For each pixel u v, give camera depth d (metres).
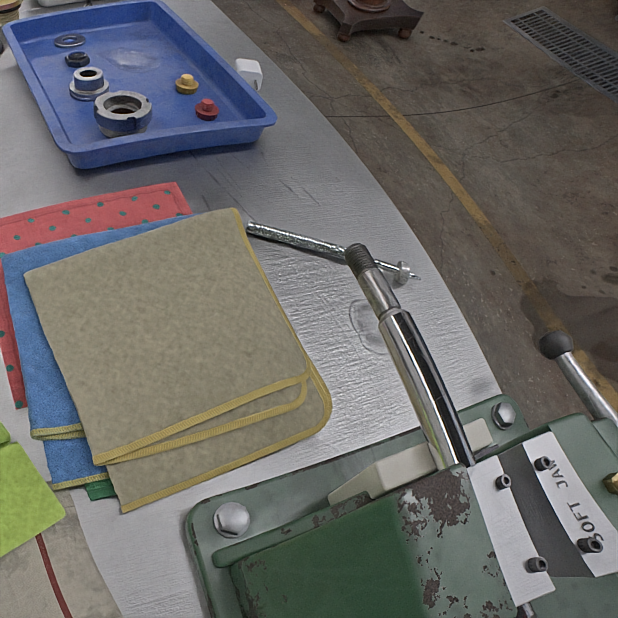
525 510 0.180
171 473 0.317
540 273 1.392
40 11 0.553
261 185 0.406
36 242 0.390
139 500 0.315
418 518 0.169
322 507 0.295
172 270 0.352
